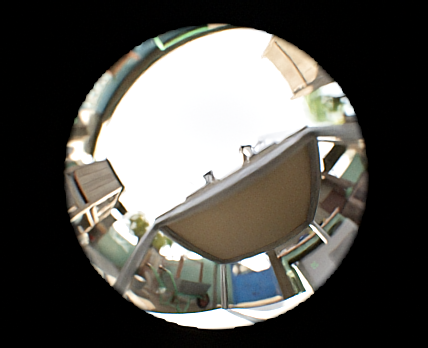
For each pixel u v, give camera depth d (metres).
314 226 0.399
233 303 0.606
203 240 0.515
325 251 0.085
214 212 0.411
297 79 0.505
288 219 0.461
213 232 0.475
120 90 0.999
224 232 0.475
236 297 0.711
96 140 1.498
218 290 0.994
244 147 0.650
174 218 0.378
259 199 0.385
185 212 0.366
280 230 0.506
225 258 0.669
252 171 0.284
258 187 0.361
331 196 1.021
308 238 0.656
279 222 0.464
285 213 0.434
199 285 0.720
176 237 0.480
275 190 0.368
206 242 0.526
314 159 0.272
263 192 0.371
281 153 0.259
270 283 0.713
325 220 0.616
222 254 0.620
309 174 0.337
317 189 0.320
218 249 0.573
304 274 0.109
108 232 1.599
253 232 0.486
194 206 0.338
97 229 1.045
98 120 1.150
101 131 1.401
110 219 1.946
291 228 0.515
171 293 0.612
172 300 0.476
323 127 0.151
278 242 0.549
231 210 0.406
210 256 0.602
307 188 0.371
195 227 0.459
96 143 1.545
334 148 1.208
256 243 0.555
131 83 1.004
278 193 0.375
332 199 0.960
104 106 0.977
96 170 0.467
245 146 0.648
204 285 0.766
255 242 0.546
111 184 0.639
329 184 1.189
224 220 0.432
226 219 0.430
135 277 0.530
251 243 0.548
